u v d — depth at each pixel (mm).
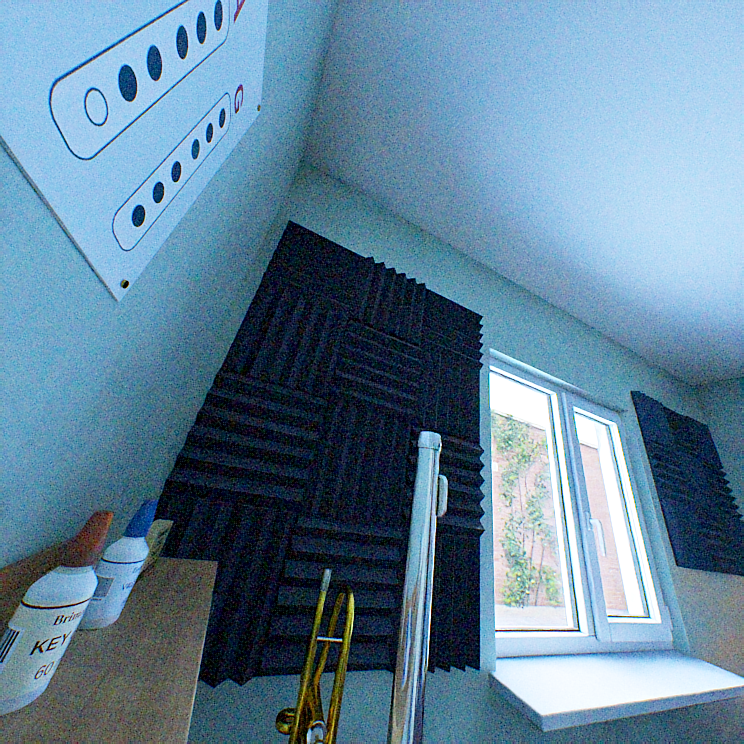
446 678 708
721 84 760
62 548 347
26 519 276
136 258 286
